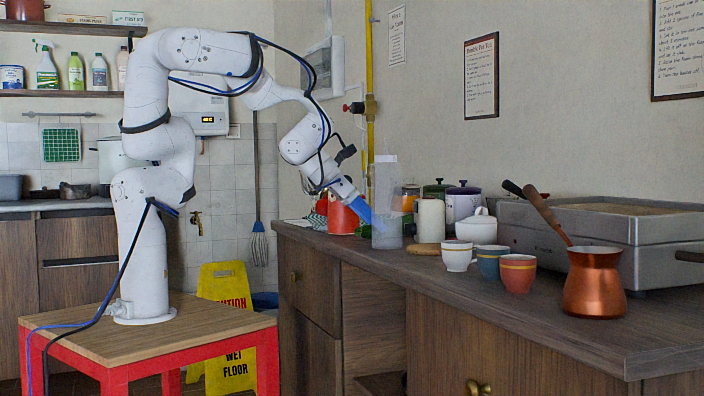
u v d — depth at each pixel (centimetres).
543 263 109.0
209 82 357.7
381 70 250.6
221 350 125.4
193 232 386.4
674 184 125.2
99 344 118.2
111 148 334.2
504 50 174.8
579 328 78.0
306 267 180.2
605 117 141.3
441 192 186.3
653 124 129.2
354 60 276.2
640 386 71.3
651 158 130.1
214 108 359.5
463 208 172.3
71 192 330.1
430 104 214.9
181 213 383.2
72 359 120.7
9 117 349.4
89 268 312.1
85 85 361.6
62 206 304.5
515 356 89.3
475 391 94.1
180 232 383.7
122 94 348.6
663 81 125.1
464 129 195.7
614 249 86.3
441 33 206.0
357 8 270.5
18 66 336.9
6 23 325.6
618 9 136.5
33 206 300.3
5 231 298.5
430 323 112.3
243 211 396.3
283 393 210.5
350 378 161.2
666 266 92.1
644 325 78.8
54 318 138.0
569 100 151.7
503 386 92.4
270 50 397.2
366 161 268.9
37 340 133.1
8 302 300.7
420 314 115.8
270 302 376.4
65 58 357.2
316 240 165.1
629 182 135.7
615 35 137.6
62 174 359.2
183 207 383.4
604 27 140.4
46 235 304.6
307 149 149.3
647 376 69.4
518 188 133.3
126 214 130.9
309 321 179.7
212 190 388.8
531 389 86.3
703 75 117.0
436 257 131.1
